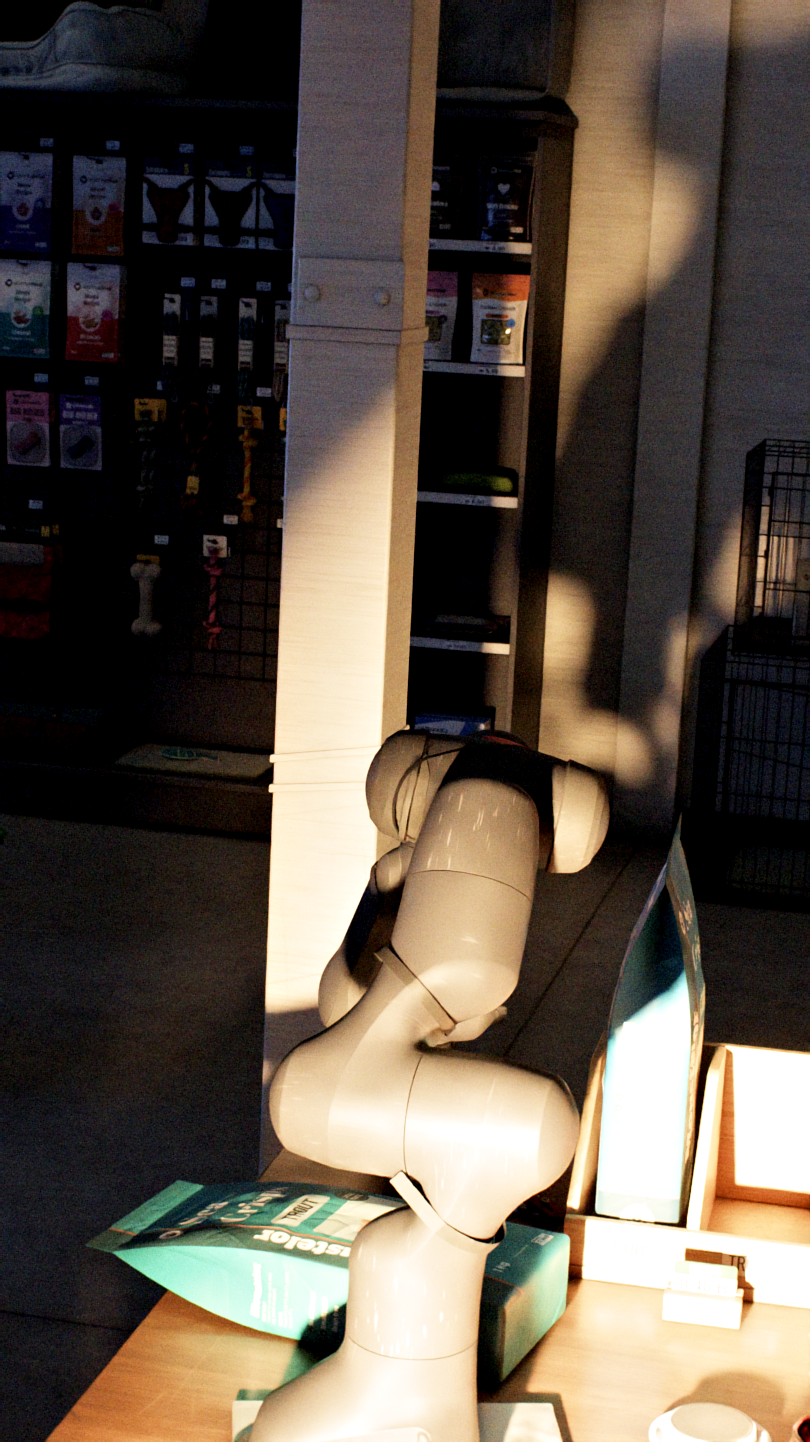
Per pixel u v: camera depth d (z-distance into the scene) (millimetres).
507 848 2066
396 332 3442
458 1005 2038
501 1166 1956
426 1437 2002
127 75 6574
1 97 6737
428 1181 1979
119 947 5928
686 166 6785
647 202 6878
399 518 3549
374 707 3555
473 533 7140
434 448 6862
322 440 3500
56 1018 5397
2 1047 5199
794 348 6856
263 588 7323
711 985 5846
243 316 6966
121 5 6688
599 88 6852
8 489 7458
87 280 7074
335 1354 2073
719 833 6516
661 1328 2422
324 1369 2061
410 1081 1978
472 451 7096
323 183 3432
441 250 6663
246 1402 2214
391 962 2034
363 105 3398
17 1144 4674
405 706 3697
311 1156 2017
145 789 7023
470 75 6861
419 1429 2003
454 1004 2036
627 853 7027
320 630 3553
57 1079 5026
